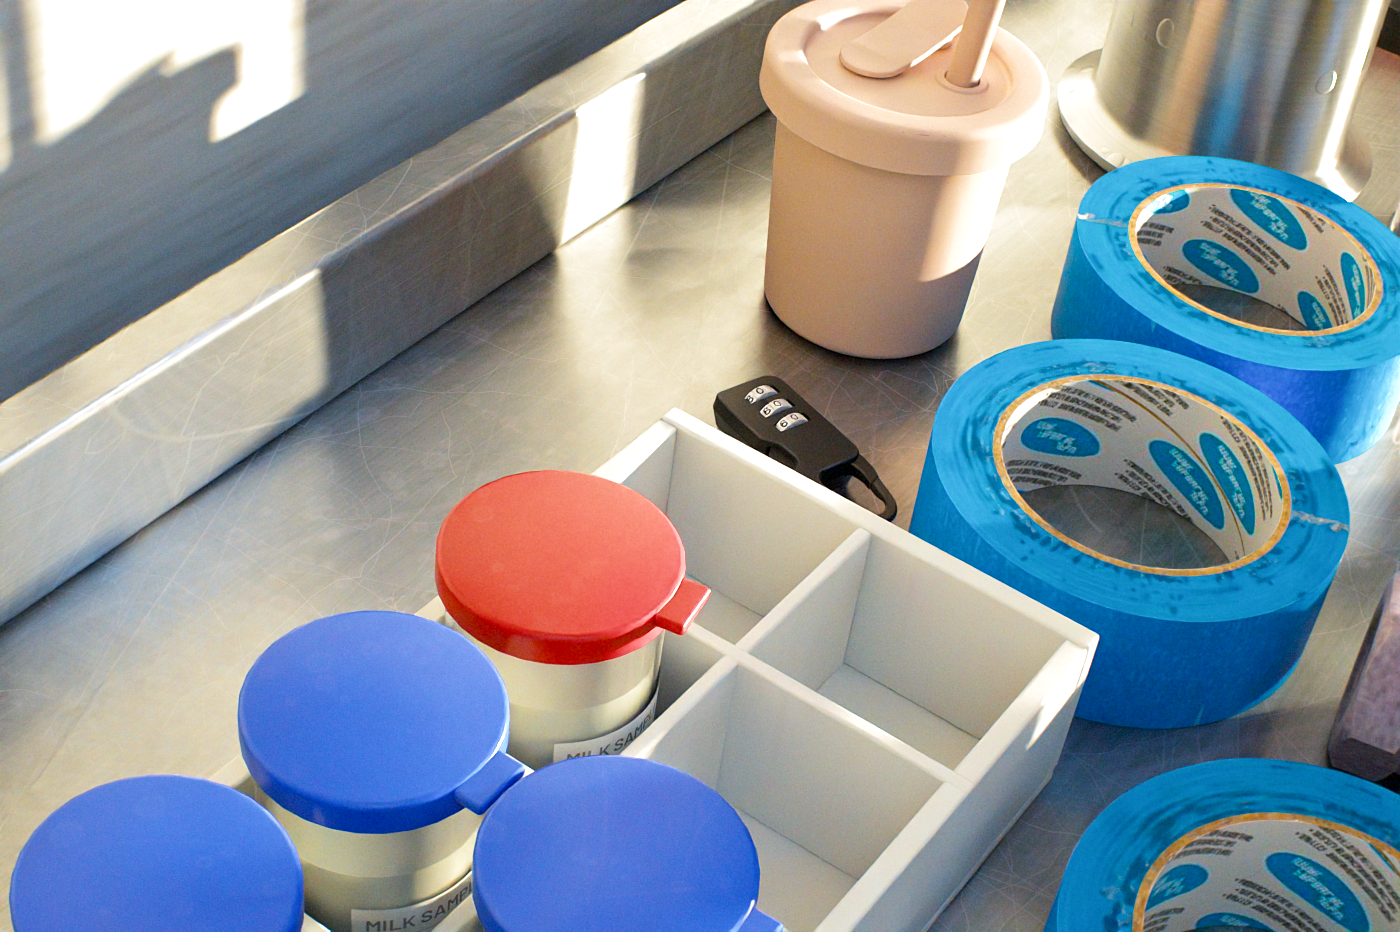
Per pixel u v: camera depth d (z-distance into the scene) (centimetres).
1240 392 58.6
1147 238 66.9
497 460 58.6
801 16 61.9
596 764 39.6
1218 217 67.7
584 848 38.0
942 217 60.4
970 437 55.6
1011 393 57.3
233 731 50.0
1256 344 60.4
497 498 45.0
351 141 67.5
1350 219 66.5
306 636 41.3
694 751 47.0
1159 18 71.1
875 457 60.6
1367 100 81.0
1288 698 55.0
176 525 55.2
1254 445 56.9
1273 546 53.6
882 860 42.9
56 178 56.7
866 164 58.4
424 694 40.5
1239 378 60.2
